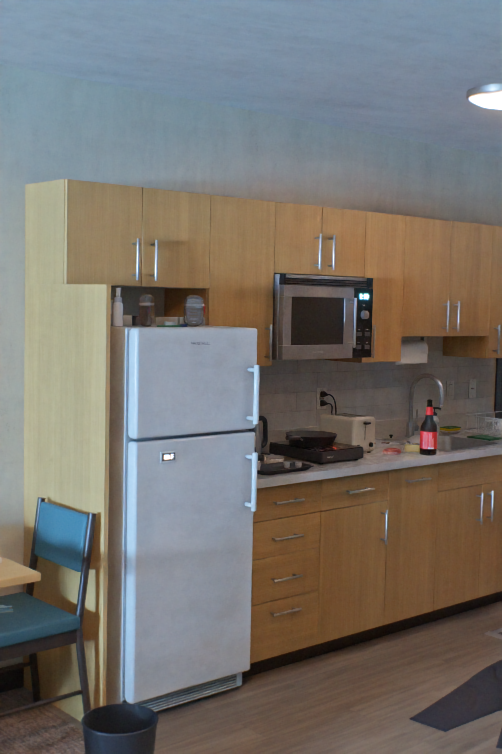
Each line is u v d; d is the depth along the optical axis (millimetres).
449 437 5884
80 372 3924
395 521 4981
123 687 3958
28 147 4199
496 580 5581
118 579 3945
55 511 3991
